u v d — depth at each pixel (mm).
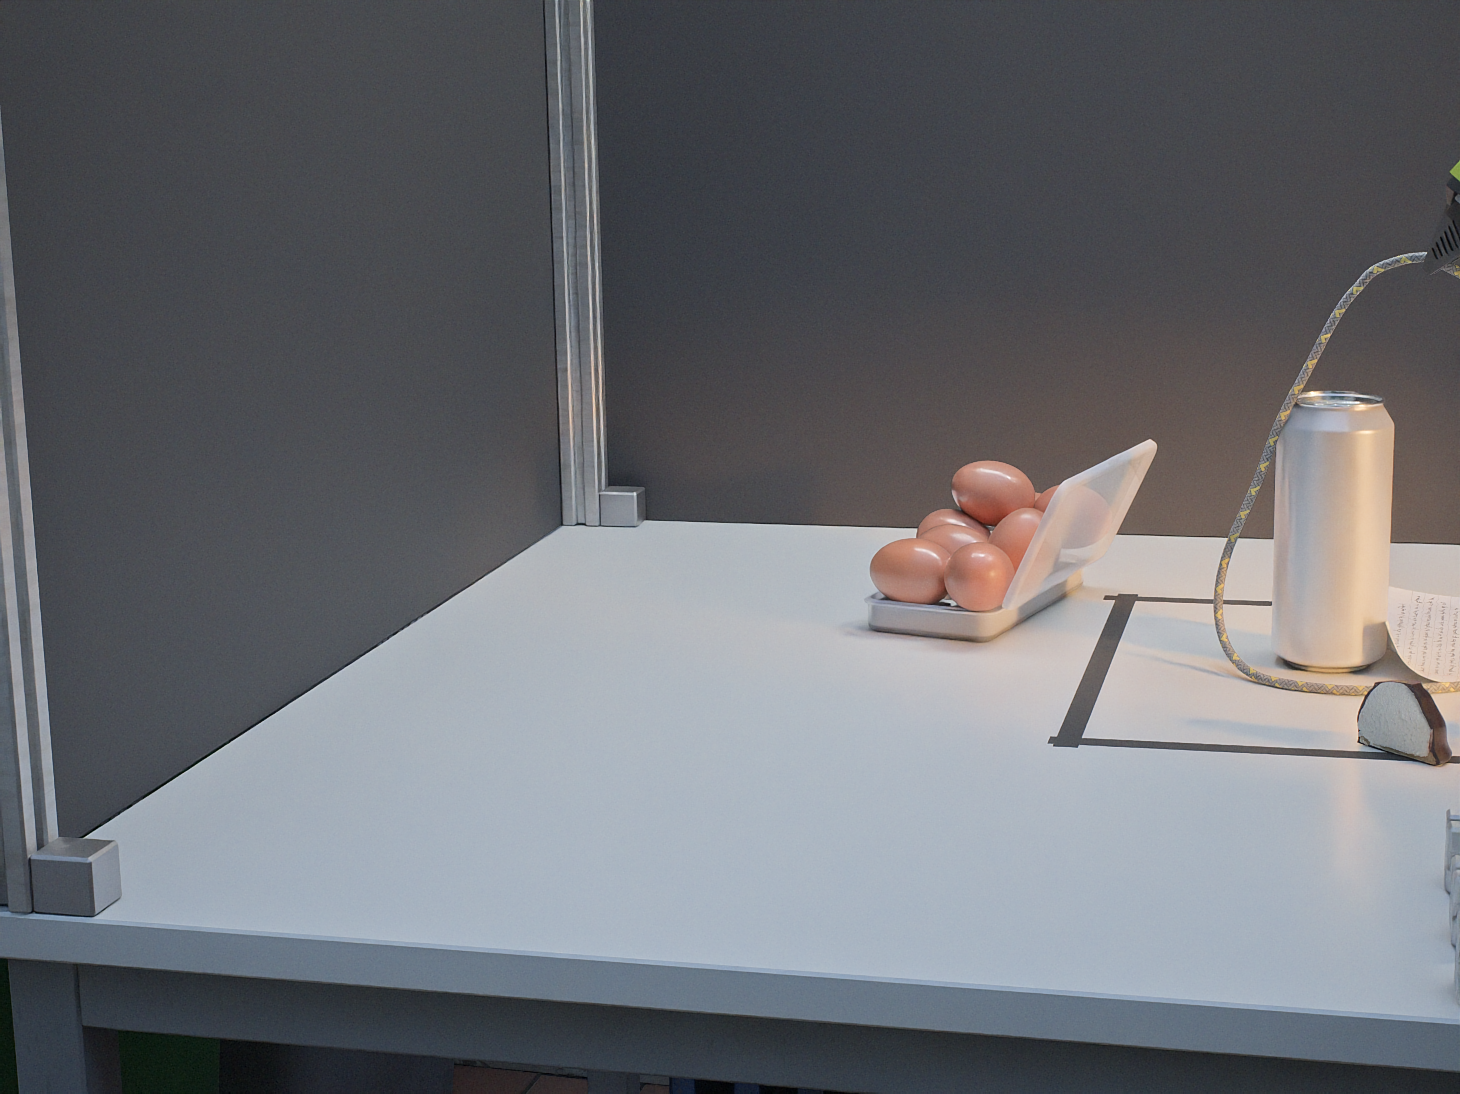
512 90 1752
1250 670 1414
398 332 1556
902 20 1781
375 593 1532
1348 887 1081
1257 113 1735
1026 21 1760
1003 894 1080
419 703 1403
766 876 1109
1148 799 1207
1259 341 1767
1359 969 988
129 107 1205
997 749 1294
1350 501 1399
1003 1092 997
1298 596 1421
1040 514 1539
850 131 1806
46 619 1143
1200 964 997
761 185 1830
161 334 1245
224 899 1093
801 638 1534
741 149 1828
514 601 1647
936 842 1150
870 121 1801
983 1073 998
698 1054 1026
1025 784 1234
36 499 1131
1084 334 1796
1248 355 1771
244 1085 2202
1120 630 1536
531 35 1788
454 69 1638
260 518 1366
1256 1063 970
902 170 1803
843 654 1493
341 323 1467
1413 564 1704
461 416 1671
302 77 1402
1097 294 1788
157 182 1236
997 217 1794
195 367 1283
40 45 1122
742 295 1851
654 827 1179
